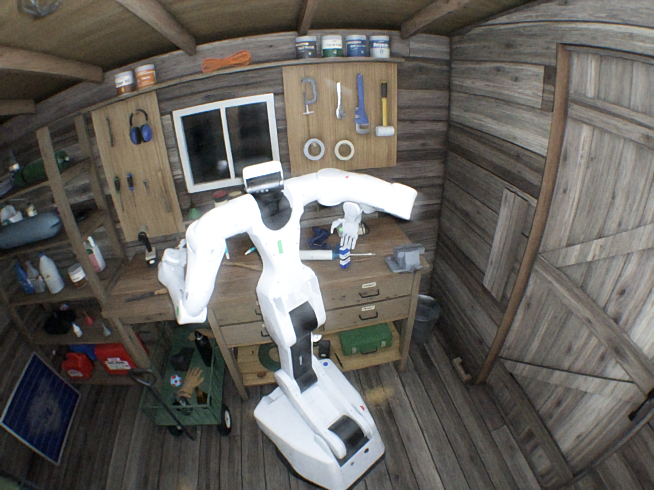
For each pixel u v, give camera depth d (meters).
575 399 0.984
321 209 1.898
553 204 1.120
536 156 1.077
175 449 1.481
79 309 1.841
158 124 1.423
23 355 1.392
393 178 1.883
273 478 1.379
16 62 0.538
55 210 1.394
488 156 1.426
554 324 1.166
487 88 1.296
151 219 1.678
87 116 1.289
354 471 1.254
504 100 1.203
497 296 1.481
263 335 1.513
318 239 1.757
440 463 1.382
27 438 1.013
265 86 1.473
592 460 0.792
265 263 1.012
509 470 1.242
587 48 0.675
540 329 1.269
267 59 1.401
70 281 1.516
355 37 1.321
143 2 0.627
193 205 1.650
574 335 1.030
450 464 1.365
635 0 0.361
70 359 1.726
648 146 0.564
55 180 1.057
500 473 1.241
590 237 0.923
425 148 1.816
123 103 1.309
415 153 1.823
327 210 1.909
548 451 1.092
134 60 1.290
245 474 1.391
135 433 1.530
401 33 1.430
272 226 0.925
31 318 1.584
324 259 1.591
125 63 1.281
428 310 2.271
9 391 1.129
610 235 0.804
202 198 1.710
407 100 1.645
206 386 1.619
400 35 1.440
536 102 0.996
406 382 1.906
